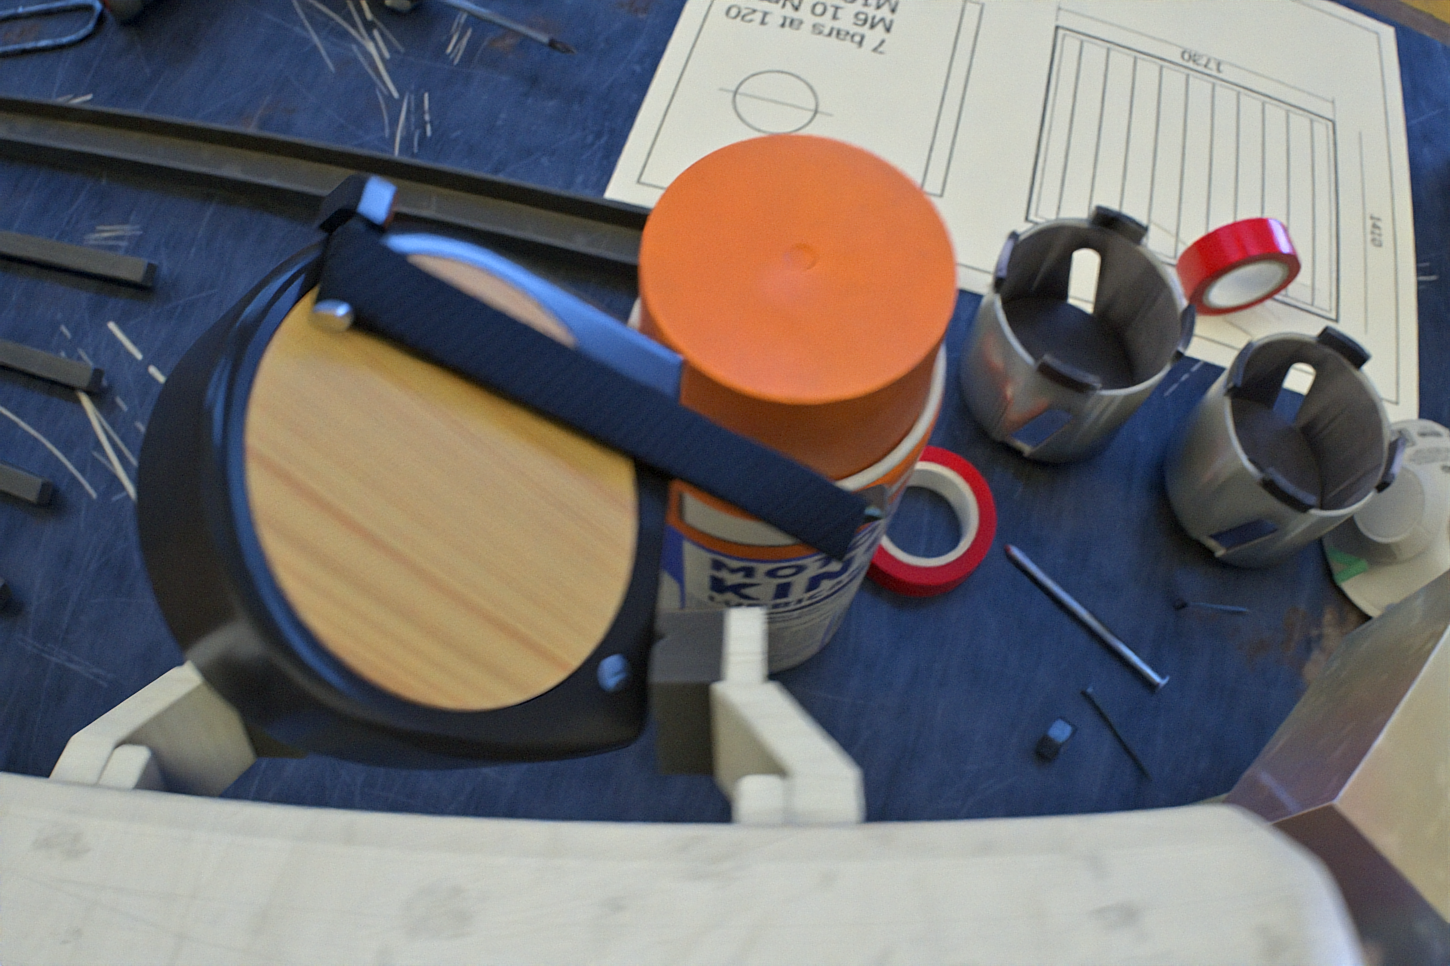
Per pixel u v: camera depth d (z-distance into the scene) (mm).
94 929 102
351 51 579
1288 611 485
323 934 104
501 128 561
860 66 580
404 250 143
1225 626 482
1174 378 523
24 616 466
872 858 112
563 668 147
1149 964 99
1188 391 521
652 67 576
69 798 118
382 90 569
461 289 143
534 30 561
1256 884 105
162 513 127
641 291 255
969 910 106
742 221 256
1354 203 566
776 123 564
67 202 544
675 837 116
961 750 462
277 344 127
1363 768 258
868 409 251
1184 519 480
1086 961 100
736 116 565
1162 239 550
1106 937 102
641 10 591
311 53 579
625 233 537
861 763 459
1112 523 497
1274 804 299
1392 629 325
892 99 572
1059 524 497
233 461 120
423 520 137
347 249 130
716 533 312
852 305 250
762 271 252
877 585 485
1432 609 299
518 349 148
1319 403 470
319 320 129
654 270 251
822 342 246
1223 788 457
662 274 251
